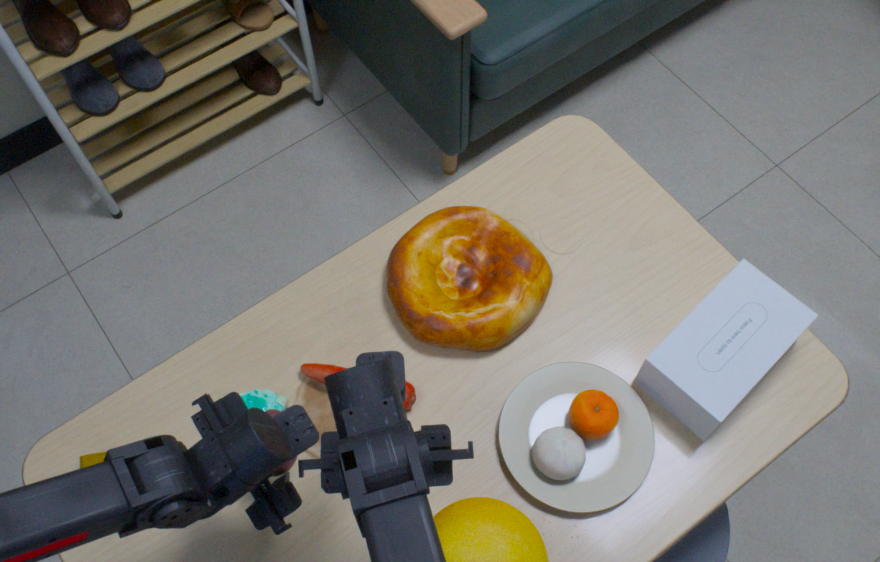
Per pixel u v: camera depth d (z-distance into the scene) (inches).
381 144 86.94
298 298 46.25
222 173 85.51
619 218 48.36
